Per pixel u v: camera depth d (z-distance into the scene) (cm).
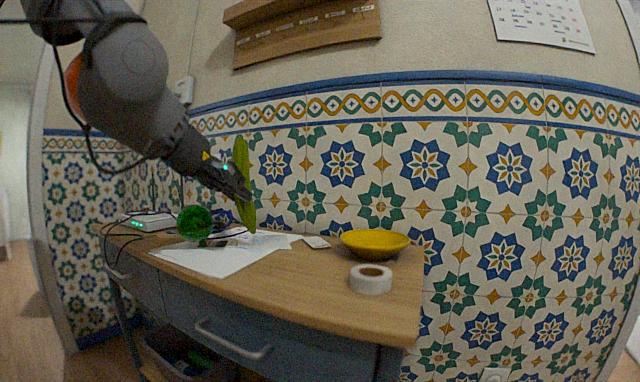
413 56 50.6
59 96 77.0
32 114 64.7
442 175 50.6
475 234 47.9
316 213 64.9
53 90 73.2
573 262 36.2
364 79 55.8
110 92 20.1
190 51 84.5
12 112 189.8
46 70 66.1
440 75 47.9
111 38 18.0
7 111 180.4
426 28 48.1
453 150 49.0
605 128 29.8
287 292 31.5
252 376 75.7
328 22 57.3
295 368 29.1
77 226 93.0
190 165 34.9
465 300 49.3
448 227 50.7
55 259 80.0
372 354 24.2
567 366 34.0
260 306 29.1
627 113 25.1
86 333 89.6
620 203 28.8
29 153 66.8
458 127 48.0
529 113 39.9
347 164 60.2
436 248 52.1
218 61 77.4
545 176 39.5
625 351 44.0
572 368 32.9
